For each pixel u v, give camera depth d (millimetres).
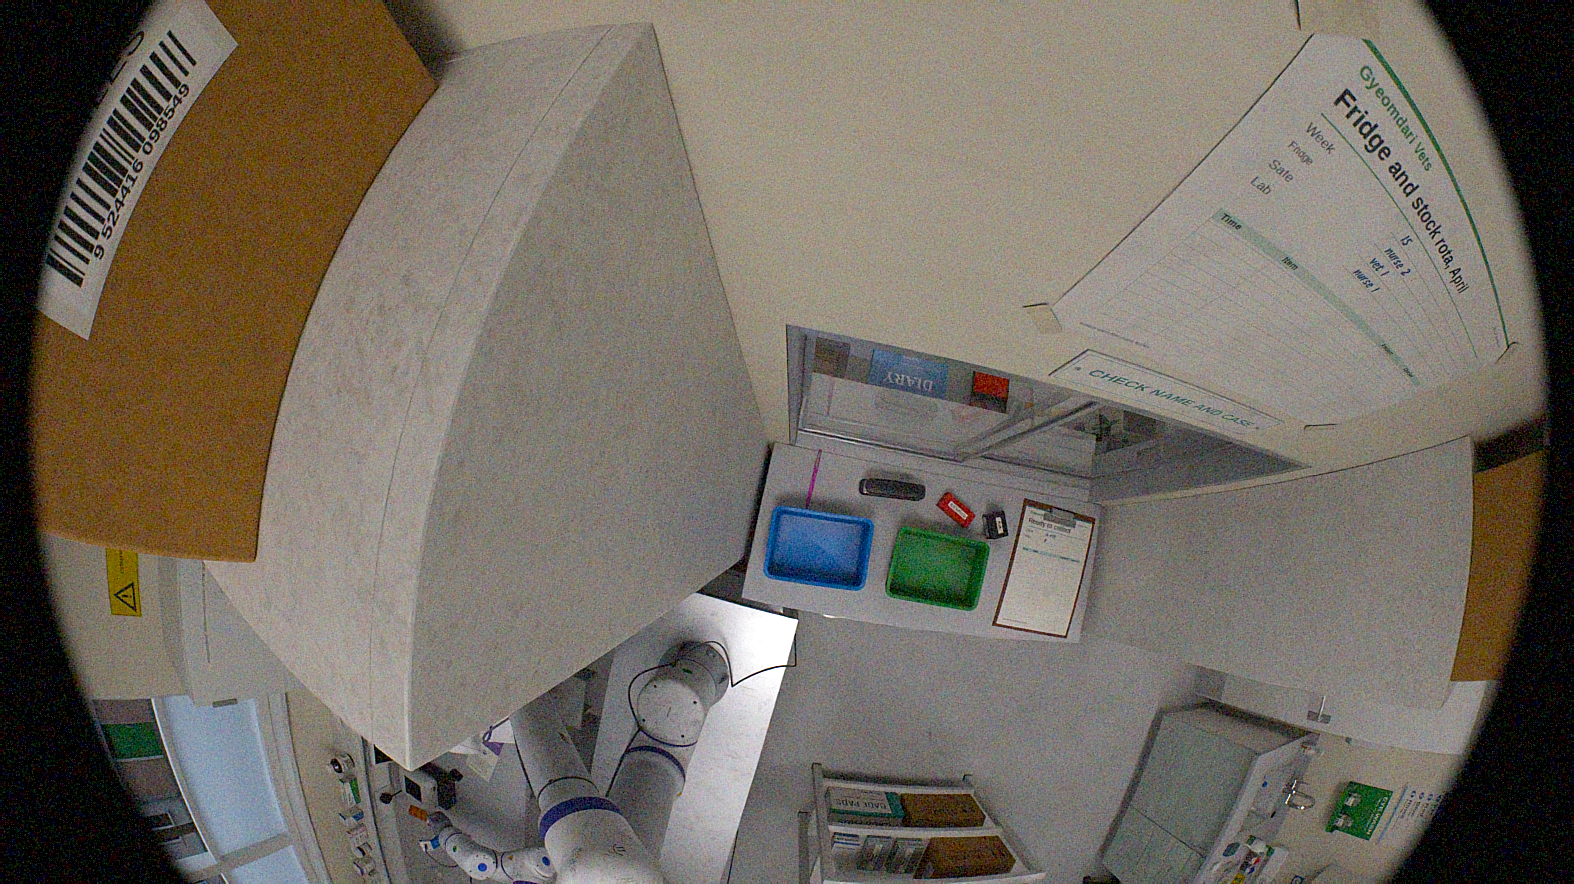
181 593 241
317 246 107
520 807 960
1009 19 111
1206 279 195
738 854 1660
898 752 1796
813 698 1868
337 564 94
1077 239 216
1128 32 95
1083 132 148
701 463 433
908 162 201
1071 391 422
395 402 104
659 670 1007
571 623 198
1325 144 76
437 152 126
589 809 433
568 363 164
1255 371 256
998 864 1045
